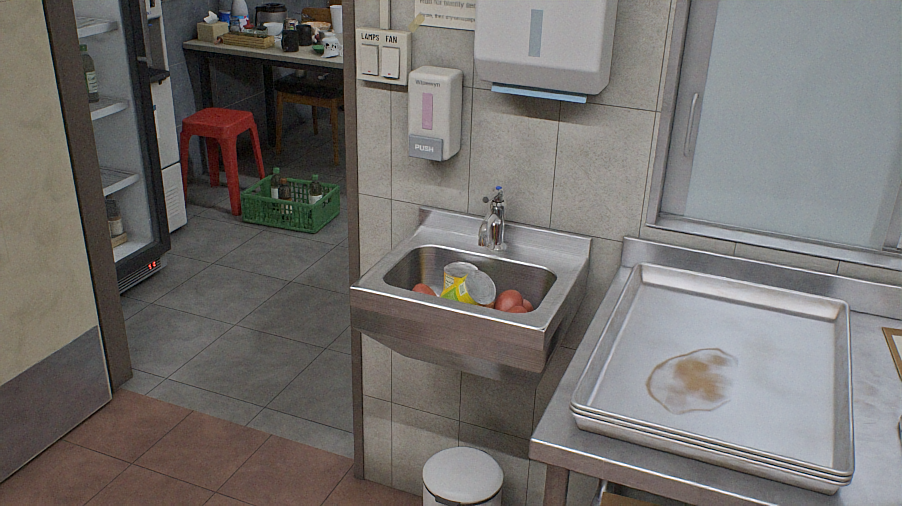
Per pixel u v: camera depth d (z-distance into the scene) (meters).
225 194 4.444
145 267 3.489
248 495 2.396
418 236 1.972
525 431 2.170
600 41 1.586
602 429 1.305
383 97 1.947
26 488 2.400
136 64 3.183
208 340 3.137
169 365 2.981
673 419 1.324
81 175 2.519
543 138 1.834
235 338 3.154
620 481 1.271
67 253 2.472
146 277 3.509
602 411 1.278
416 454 2.350
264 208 4.266
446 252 1.925
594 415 1.286
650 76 1.692
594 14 1.567
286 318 3.297
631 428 1.272
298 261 3.750
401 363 2.241
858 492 1.214
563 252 1.906
